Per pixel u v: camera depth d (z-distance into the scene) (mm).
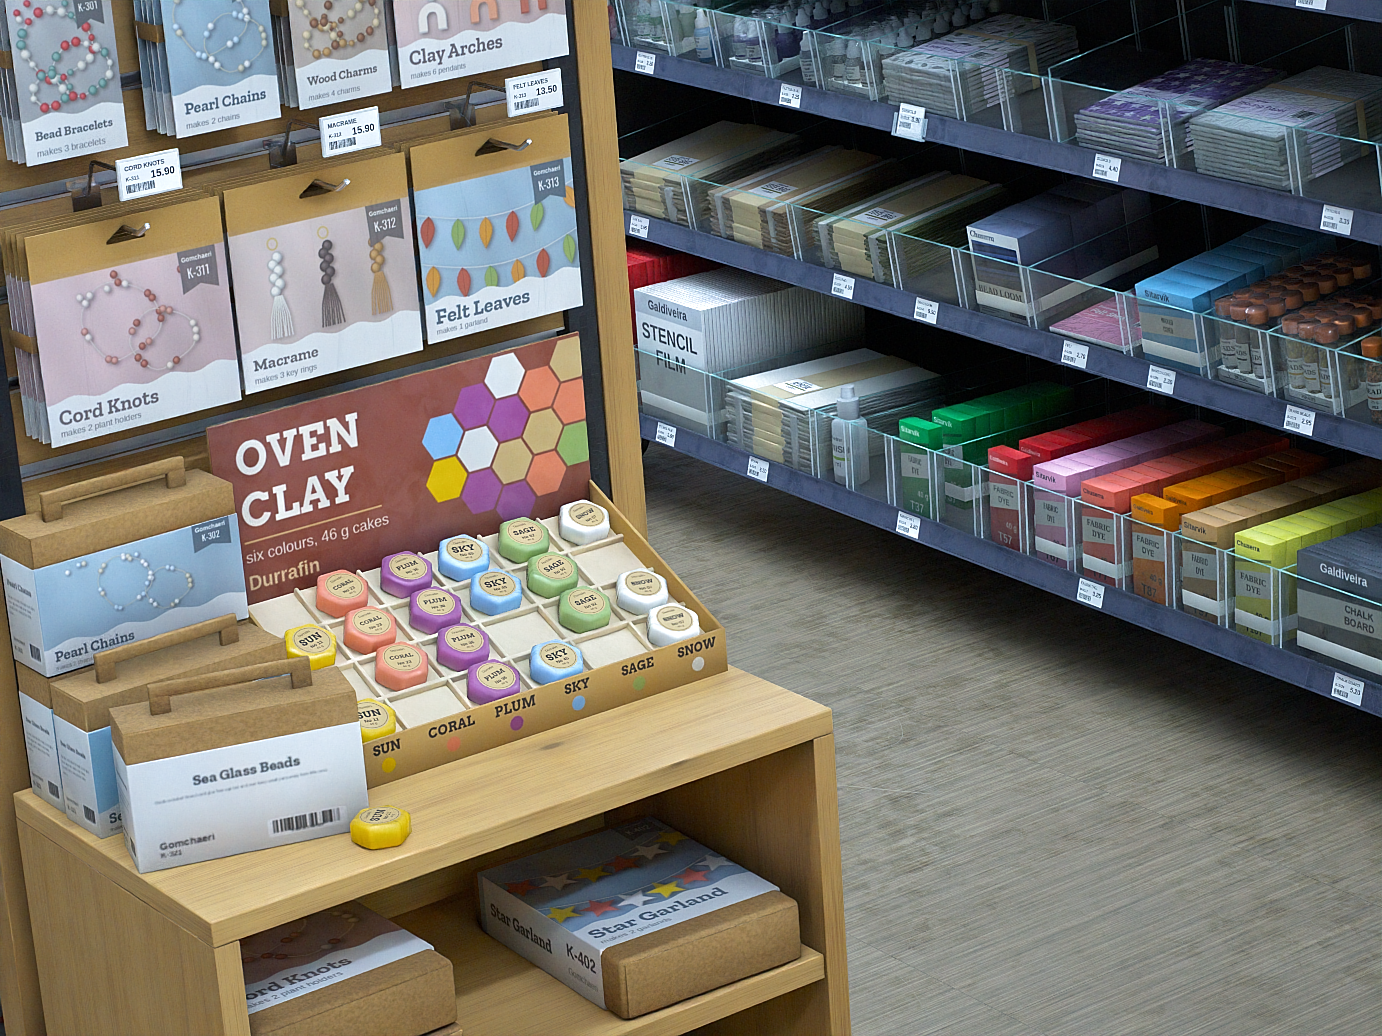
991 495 4516
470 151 2995
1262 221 4572
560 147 3048
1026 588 4805
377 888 2708
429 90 3009
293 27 2856
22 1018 2971
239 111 2832
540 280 3064
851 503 4750
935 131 4528
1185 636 4226
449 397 3036
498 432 3075
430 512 3052
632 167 5196
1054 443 4501
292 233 2898
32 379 2807
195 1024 2696
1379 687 3969
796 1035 3073
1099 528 4343
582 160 3109
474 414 3056
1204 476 4338
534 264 3056
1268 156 4045
